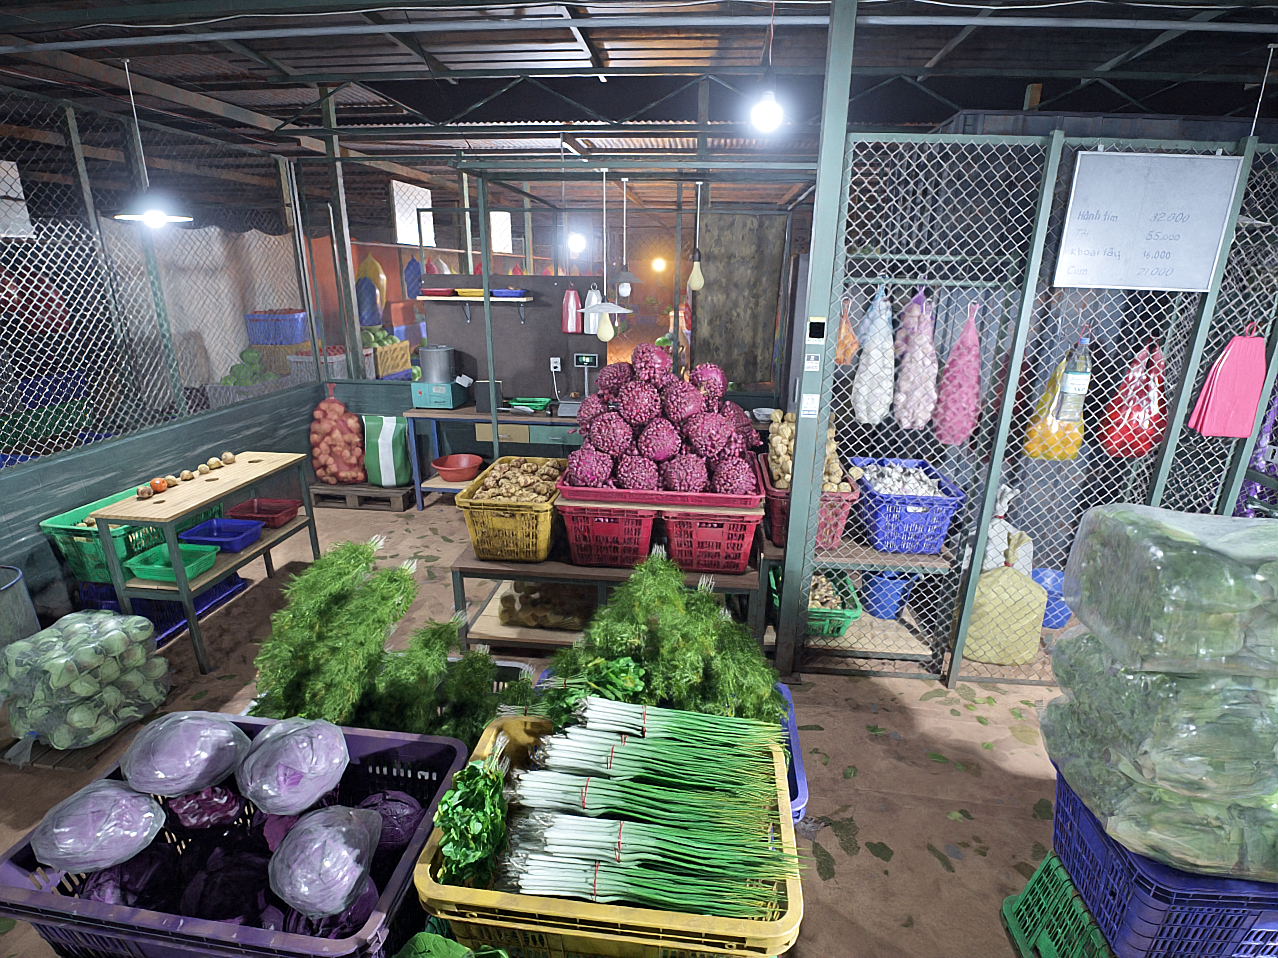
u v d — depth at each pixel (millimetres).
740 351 4618
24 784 2187
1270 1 1955
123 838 1028
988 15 3116
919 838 2075
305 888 937
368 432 4847
